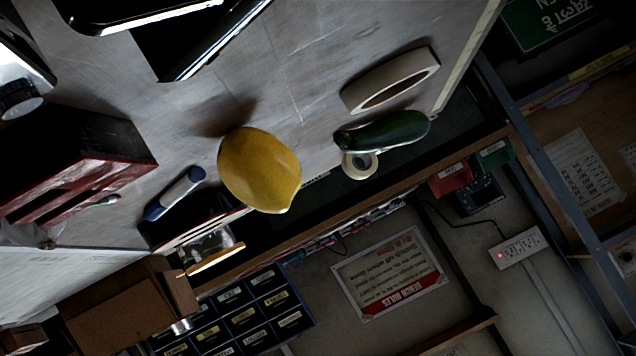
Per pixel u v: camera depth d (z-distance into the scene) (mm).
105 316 1680
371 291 3636
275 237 3044
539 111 3532
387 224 3627
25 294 1354
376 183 3010
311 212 3047
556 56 3551
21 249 1004
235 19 416
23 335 1763
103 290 1692
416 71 1038
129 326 1680
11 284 1199
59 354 3119
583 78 3064
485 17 1072
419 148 3010
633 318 3068
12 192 605
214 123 905
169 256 3707
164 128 822
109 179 693
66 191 663
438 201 3607
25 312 1564
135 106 707
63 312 1703
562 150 3528
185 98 758
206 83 745
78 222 1051
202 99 789
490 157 3124
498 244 3556
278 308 3541
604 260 3071
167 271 1712
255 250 3051
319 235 3029
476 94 2972
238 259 3056
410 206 3617
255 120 992
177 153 956
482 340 3606
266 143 956
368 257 3634
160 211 1158
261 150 952
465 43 1183
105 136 657
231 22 418
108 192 738
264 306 3535
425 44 1053
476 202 3304
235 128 980
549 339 3583
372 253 3632
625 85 3500
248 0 403
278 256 3052
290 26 705
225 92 806
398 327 3634
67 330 1732
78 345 1691
